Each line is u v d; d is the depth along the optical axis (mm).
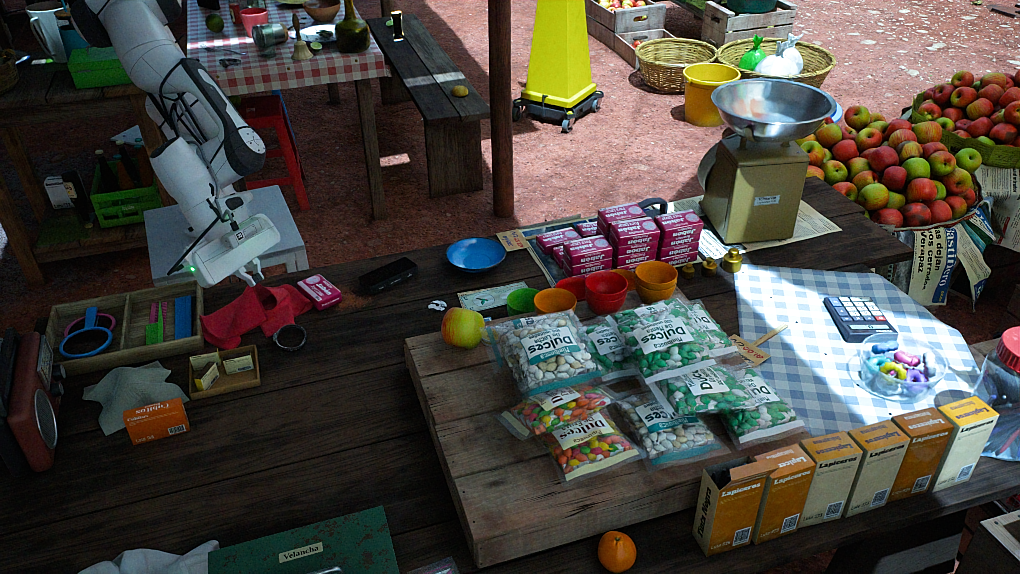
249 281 1619
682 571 1179
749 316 1683
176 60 1584
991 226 2300
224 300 1770
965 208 2257
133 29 1570
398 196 3617
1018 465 1338
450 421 1346
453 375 1434
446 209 3510
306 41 3059
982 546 1259
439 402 1377
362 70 3004
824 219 2007
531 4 6118
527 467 1251
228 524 1266
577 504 1189
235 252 1592
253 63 2928
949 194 2333
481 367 1451
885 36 5300
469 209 3509
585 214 3454
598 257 1761
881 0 5981
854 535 1233
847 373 1530
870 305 1679
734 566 1184
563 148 4004
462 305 1736
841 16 5681
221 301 1767
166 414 1400
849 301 1696
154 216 2230
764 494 1157
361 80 3080
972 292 2216
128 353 1579
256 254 1625
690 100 4130
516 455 1272
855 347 1593
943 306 2854
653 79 4546
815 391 1490
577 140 4078
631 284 1723
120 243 3092
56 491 1331
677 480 1224
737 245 1915
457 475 1241
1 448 1304
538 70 4155
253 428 1440
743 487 1125
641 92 4601
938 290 2236
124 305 1751
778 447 1277
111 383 1502
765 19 4552
